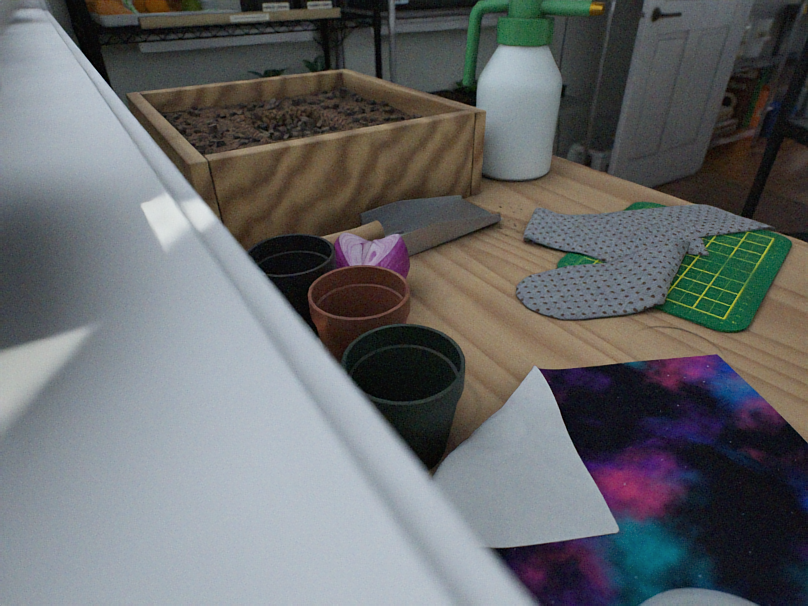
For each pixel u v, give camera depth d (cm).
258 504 6.8
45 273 12.0
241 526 6.5
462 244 56.6
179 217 14.7
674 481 27.8
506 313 45.3
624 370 38.6
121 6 149.3
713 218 60.2
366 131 55.3
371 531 6.5
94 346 9.7
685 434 32.6
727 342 41.6
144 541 6.4
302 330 10.9
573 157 315.4
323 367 9.9
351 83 86.2
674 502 27.0
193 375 9.0
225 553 6.2
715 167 344.8
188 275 11.9
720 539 25.3
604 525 26.5
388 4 175.6
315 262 43.8
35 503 6.8
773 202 293.6
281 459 7.4
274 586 5.9
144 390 8.6
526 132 68.4
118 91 183.2
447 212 61.7
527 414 32.4
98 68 138.6
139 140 23.0
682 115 294.4
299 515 6.7
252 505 6.8
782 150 375.2
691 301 46.1
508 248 55.7
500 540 25.6
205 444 7.7
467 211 61.7
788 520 26.1
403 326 32.0
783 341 41.6
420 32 237.4
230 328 10.1
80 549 6.3
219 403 8.4
